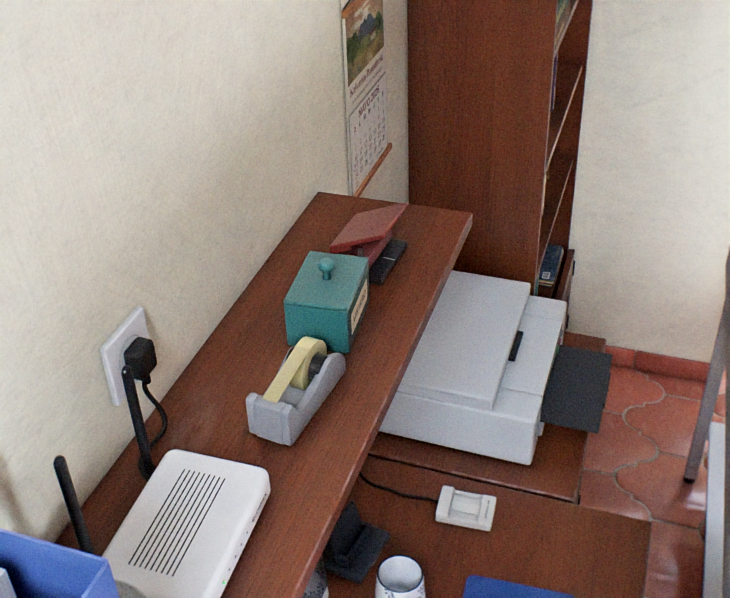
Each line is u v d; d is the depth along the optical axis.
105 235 0.974
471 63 1.911
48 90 0.845
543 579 1.574
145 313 1.079
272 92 1.327
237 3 1.179
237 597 0.886
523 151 1.970
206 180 1.174
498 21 1.841
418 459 1.841
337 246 1.318
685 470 2.657
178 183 1.107
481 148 2.006
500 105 1.935
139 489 1.016
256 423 1.061
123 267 1.017
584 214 2.894
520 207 2.044
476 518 1.687
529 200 2.026
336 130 1.612
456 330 1.928
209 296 1.234
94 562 0.560
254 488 0.959
